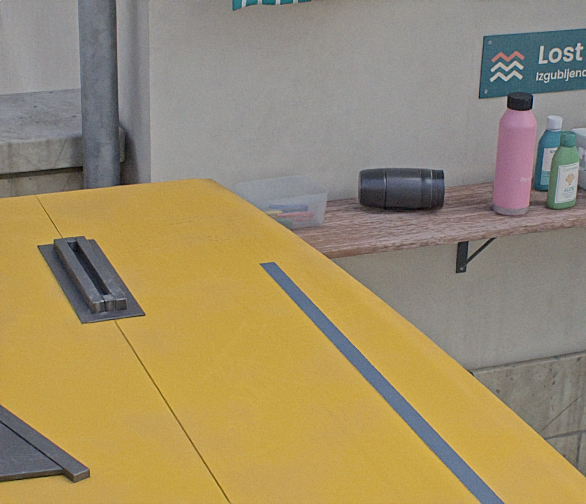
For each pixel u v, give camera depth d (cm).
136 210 207.5
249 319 173.8
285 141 273.7
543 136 286.7
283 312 176.0
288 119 272.2
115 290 176.5
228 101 266.2
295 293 181.2
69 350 164.8
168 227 201.5
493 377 311.8
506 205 275.7
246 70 265.2
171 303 177.6
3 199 210.3
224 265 189.3
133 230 200.1
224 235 199.2
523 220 274.4
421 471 141.9
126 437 146.6
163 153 265.3
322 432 148.6
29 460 140.3
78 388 156.2
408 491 138.3
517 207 275.7
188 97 262.9
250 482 139.1
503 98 288.4
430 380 160.1
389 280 294.8
